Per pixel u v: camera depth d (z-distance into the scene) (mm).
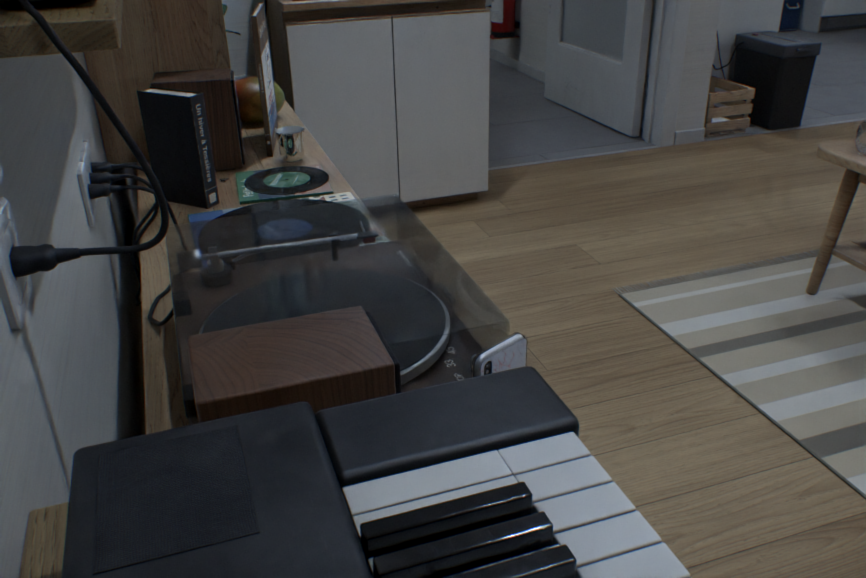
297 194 1569
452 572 373
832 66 4884
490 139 3630
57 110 1126
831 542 1398
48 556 468
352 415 477
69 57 613
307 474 416
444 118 2703
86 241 1190
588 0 3744
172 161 1511
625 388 1833
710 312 2134
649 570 371
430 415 475
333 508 393
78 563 364
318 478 413
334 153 2626
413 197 2792
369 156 2672
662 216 2763
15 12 672
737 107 3577
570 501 413
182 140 1476
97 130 1693
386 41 2524
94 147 1564
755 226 2669
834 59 5069
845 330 2036
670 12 3247
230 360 659
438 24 2557
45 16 647
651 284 2301
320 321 715
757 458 1603
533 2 4618
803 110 3680
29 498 597
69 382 846
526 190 3021
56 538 481
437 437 456
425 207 2882
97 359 1086
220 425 455
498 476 431
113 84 1711
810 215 2746
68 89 1302
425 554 368
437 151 2747
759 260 2432
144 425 1579
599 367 1914
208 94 1643
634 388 1832
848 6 5879
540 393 494
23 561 466
